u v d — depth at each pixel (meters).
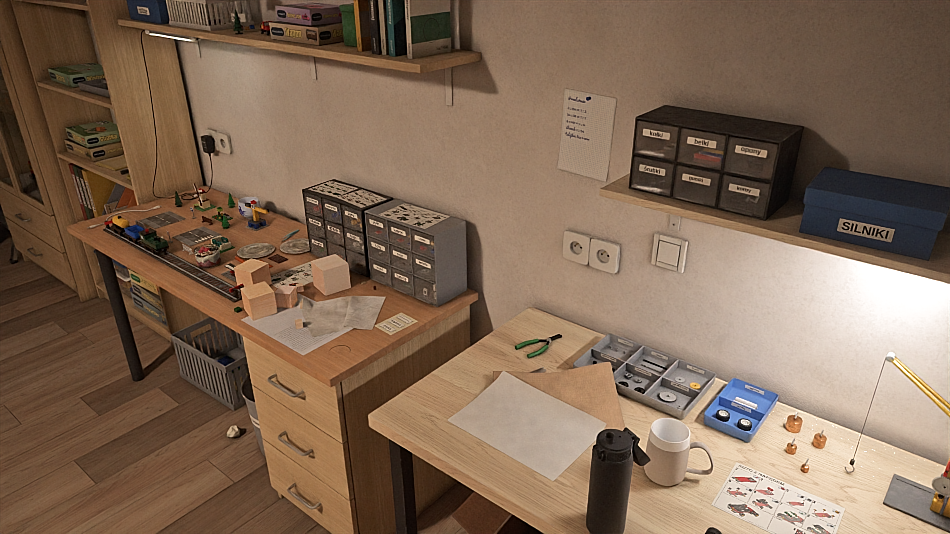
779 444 1.469
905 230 1.167
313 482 2.083
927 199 1.176
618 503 1.203
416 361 2.023
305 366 1.786
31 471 2.478
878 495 1.336
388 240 2.089
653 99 1.556
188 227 2.619
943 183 1.250
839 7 1.257
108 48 2.596
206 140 2.843
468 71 1.875
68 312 3.512
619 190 1.487
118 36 2.612
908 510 1.293
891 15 1.210
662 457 1.326
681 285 1.682
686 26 1.449
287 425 2.057
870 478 1.377
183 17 2.313
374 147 2.244
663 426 1.379
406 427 1.528
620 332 1.858
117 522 2.261
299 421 1.994
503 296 2.102
